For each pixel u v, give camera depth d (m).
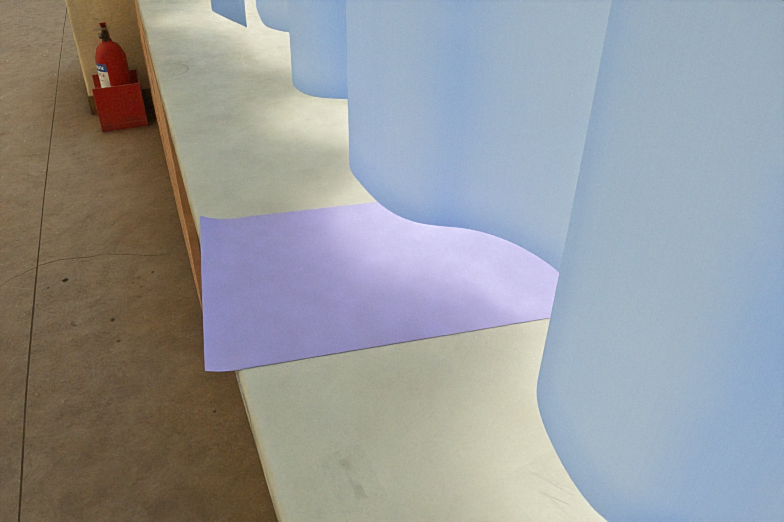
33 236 2.131
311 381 0.559
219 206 0.798
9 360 1.650
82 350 1.690
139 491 1.344
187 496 1.338
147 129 2.851
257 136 0.967
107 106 2.771
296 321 0.622
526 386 0.559
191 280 1.951
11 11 4.553
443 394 0.550
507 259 0.714
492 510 0.458
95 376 1.614
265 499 1.338
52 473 1.371
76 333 1.743
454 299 0.655
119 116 2.814
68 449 1.426
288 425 0.518
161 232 2.165
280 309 0.636
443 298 0.656
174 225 2.203
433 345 0.599
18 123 2.896
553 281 0.683
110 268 1.992
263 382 0.557
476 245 0.736
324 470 0.484
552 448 0.504
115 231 2.165
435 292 0.663
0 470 1.372
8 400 1.538
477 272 0.693
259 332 0.607
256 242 0.731
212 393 1.578
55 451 1.420
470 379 0.565
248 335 0.604
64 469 1.381
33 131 2.825
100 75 2.750
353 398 0.544
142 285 1.925
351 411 0.532
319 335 0.606
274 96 1.102
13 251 2.057
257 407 0.533
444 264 0.704
